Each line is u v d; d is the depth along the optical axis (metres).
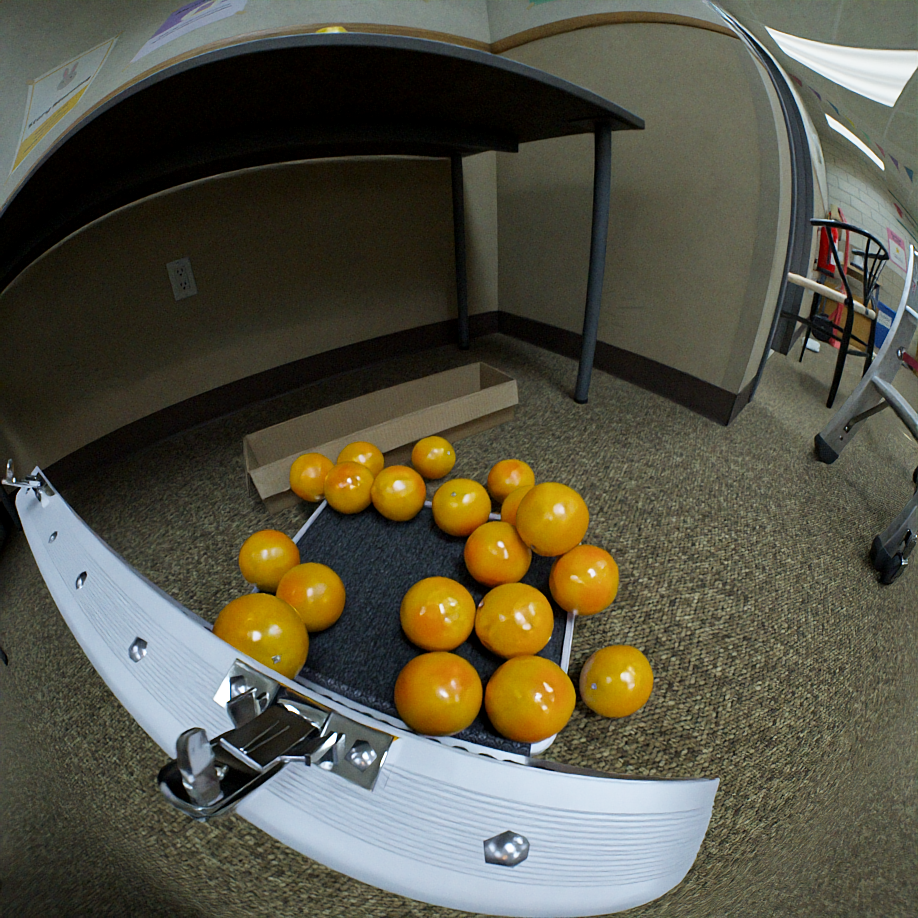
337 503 0.512
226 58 0.150
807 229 0.957
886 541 0.337
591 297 0.757
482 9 0.609
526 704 0.250
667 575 0.481
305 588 0.351
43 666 0.264
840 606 0.352
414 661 0.296
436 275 1.191
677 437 0.784
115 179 0.298
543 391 0.999
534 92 0.398
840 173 1.524
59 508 0.110
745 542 0.508
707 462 0.698
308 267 0.929
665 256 0.771
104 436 0.754
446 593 0.344
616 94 0.600
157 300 0.710
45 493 0.111
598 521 0.586
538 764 0.248
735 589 0.438
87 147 0.133
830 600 0.369
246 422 0.944
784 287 0.693
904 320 0.330
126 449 0.817
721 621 0.401
